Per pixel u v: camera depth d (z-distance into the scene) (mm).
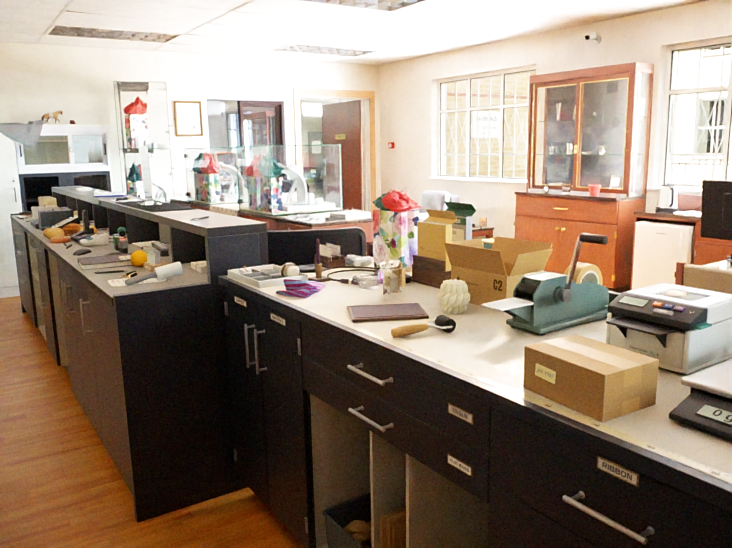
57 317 3782
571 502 1041
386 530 1709
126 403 2257
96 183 6730
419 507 1619
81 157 7040
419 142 8326
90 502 2492
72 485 2622
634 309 1331
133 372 2255
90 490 2582
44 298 3981
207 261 2373
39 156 6803
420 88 8177
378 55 7907
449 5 5167
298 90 8207
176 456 2393
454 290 1735
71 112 6774
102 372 2575
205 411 2433
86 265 2751
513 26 6122
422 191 8396
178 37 6346
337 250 2496
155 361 2294
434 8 5271
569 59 6239
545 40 6451
